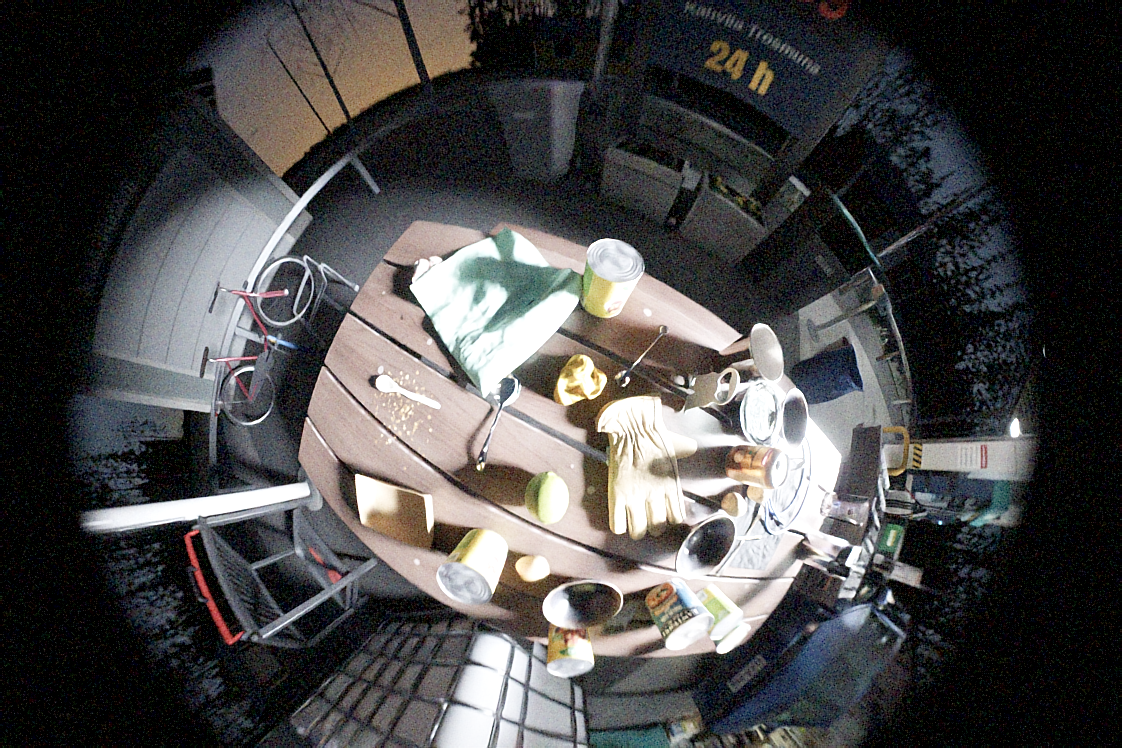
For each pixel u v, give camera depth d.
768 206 1.408
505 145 1.506
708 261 1.179
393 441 0.316
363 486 0.276
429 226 0.394
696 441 0.307
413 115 0.963
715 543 0.246
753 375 0.229
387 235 1.291
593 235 1.206
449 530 0.290
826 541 0.162
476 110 1.515
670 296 0.662
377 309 0.359
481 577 0.189
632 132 0.914
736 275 1.164
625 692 0.556
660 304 0.346
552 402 0.323
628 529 0.279
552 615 0.219
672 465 0.280
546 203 1.270
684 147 1.584
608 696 0.553
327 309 1.196
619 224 1.226
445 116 2.070
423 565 0.275
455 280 0.356
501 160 1.427
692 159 1.505
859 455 0.320
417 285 0.330
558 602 0.240
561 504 0.246
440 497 0.300
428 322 0.349
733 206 0.748
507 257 0.351
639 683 0.587
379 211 1.381
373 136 0.839
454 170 1.431
